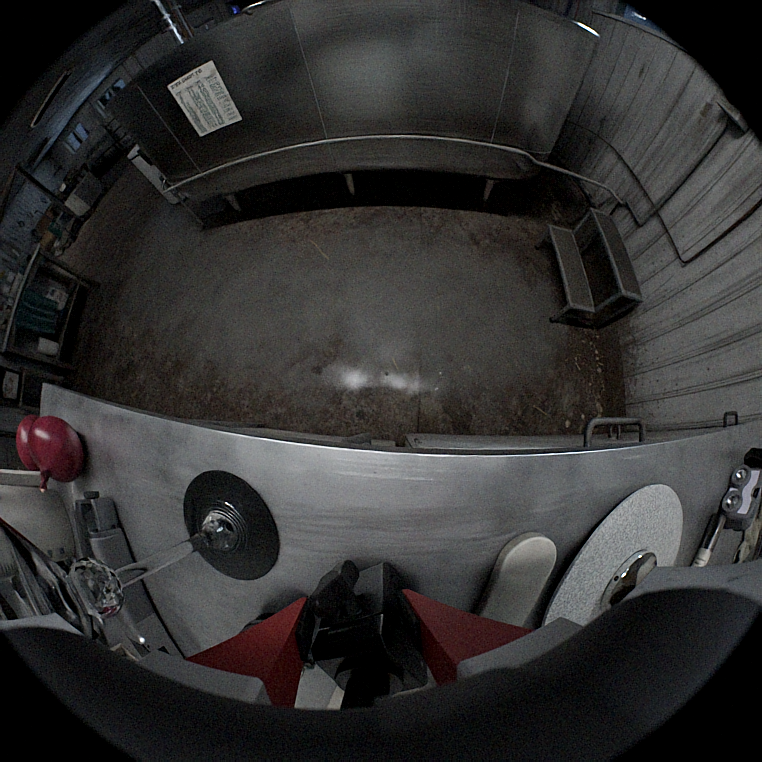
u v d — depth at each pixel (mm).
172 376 1163
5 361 589
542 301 1049
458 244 1138
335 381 1070
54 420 117
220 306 1202
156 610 118
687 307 421
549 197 1157
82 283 1576
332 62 376
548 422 953
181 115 438
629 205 578
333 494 130
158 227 1462
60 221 1768
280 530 128
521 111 466
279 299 1168
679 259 412
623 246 675
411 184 1243
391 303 1109
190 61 225
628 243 679
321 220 1240
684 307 436
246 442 139
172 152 601
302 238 1227
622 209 645
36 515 89
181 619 116
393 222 1194
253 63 327
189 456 141
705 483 90
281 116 575
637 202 539
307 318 1134
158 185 1217
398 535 123
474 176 883
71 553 124
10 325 517
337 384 1067
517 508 119
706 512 82
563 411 953
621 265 661
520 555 103
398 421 1018
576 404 950
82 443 156
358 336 1095
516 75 330
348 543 124
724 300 241
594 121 543
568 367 983
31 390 930
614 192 656
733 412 166
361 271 1153
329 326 1116
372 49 330
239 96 447
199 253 1307
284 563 124
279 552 126
